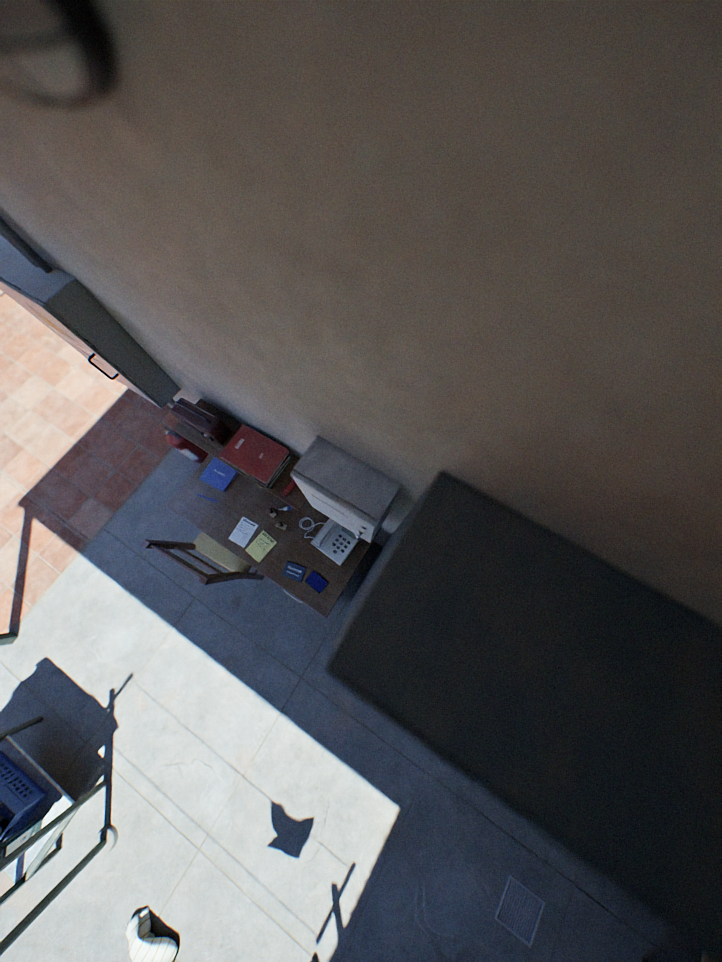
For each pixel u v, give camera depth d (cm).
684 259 20.3
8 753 181.1
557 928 171.8
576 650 55.6
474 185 23.1
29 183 61.5
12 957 170.8
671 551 46.7
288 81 24.1
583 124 18.0
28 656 217.3
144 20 26.1
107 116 36.7
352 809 189.0
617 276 23.0
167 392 147.6
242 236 41.1
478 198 23.7
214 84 27.2
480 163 21.9
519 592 58.7
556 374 32.5
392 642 56.3
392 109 22.1
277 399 87.7
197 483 175.9
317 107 24.5
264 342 62.9
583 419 35.4
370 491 88.1
